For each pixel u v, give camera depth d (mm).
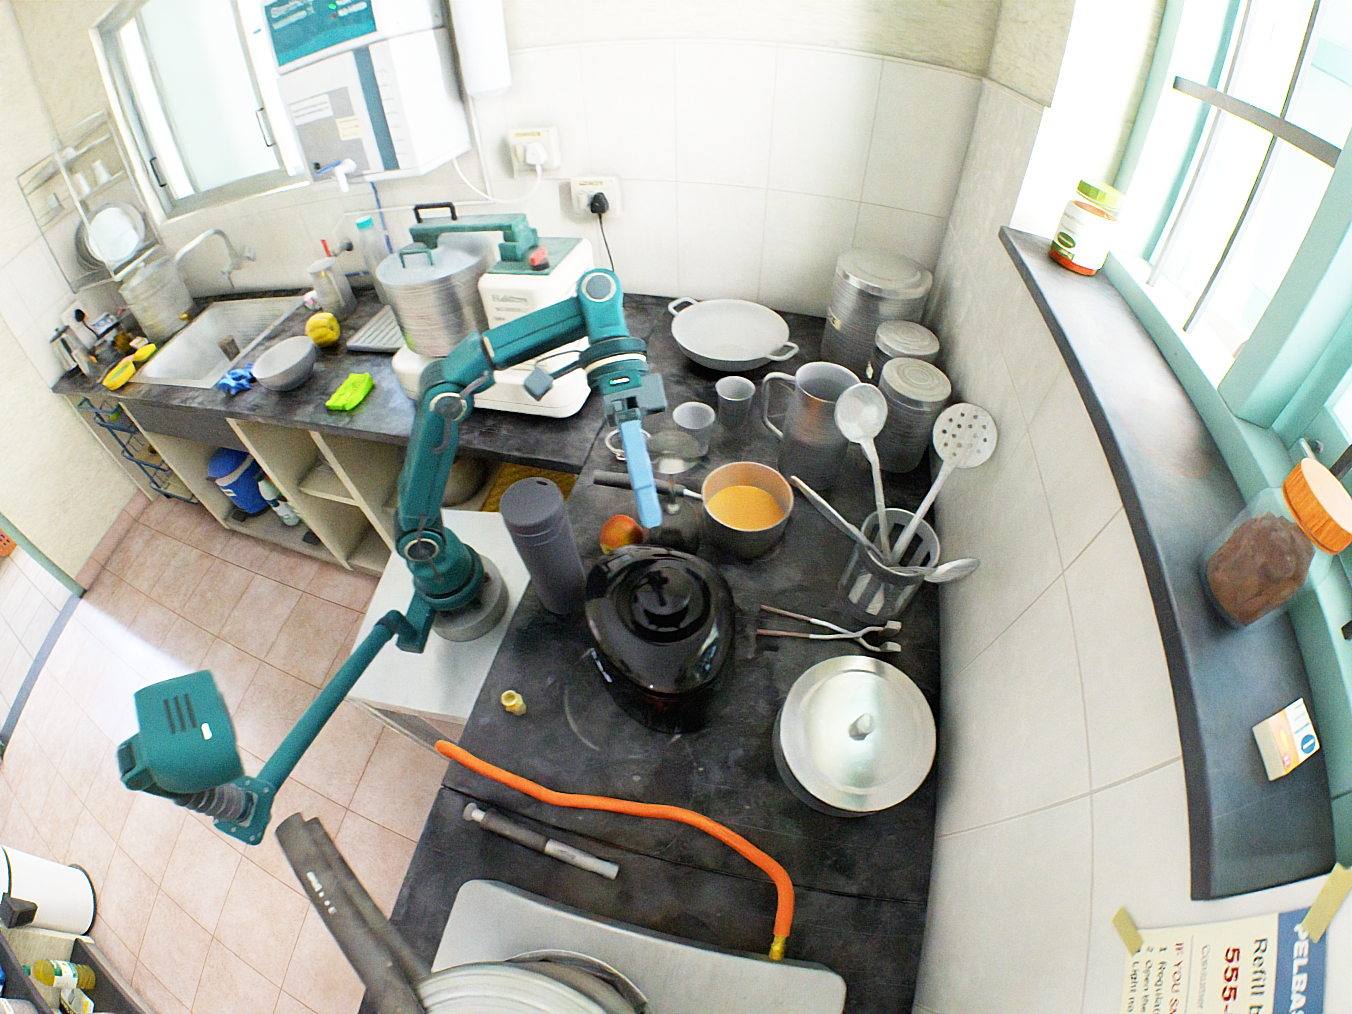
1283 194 302
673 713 574
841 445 793
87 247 1112
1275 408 294
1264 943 105
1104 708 312
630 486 765
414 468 565
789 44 751
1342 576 216
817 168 936
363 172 918
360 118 813
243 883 1071
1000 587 542
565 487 1410
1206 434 349
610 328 495
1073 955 240
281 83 740
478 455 962
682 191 1045
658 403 508
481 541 919
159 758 229
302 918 1042
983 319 706
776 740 592
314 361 1112
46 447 1368
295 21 625
